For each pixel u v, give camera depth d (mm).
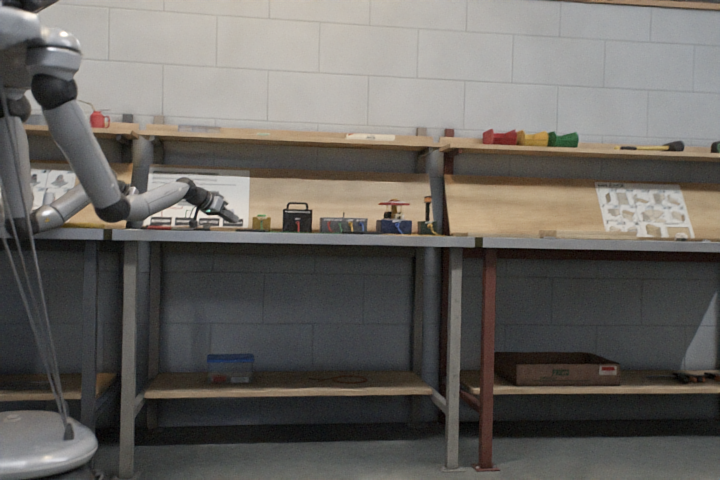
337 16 3195
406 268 3257
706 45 3450
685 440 3101
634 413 3427
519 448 2914
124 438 2458
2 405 3019
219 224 2956
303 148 3182
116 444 2852
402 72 3241
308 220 2898
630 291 3415
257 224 2869
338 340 3217
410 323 3264
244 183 3062
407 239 2538
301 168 3182
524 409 3348
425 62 3255
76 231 2377
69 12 3033
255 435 3008
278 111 3163
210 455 2735
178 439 2932
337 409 3222
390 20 3229
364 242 2516
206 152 3121
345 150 3209
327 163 3198
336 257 3210
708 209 3340
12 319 3019
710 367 3479
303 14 3173
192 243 3086
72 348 3055
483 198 3197
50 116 1892
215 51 3121
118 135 2872
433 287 3277
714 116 3462
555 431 3180
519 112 3323
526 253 3303
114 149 3066
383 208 3101
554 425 3279
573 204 3249
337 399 3221
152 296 3055
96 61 3051
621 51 3389
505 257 3289
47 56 1840
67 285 3048
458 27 3275
